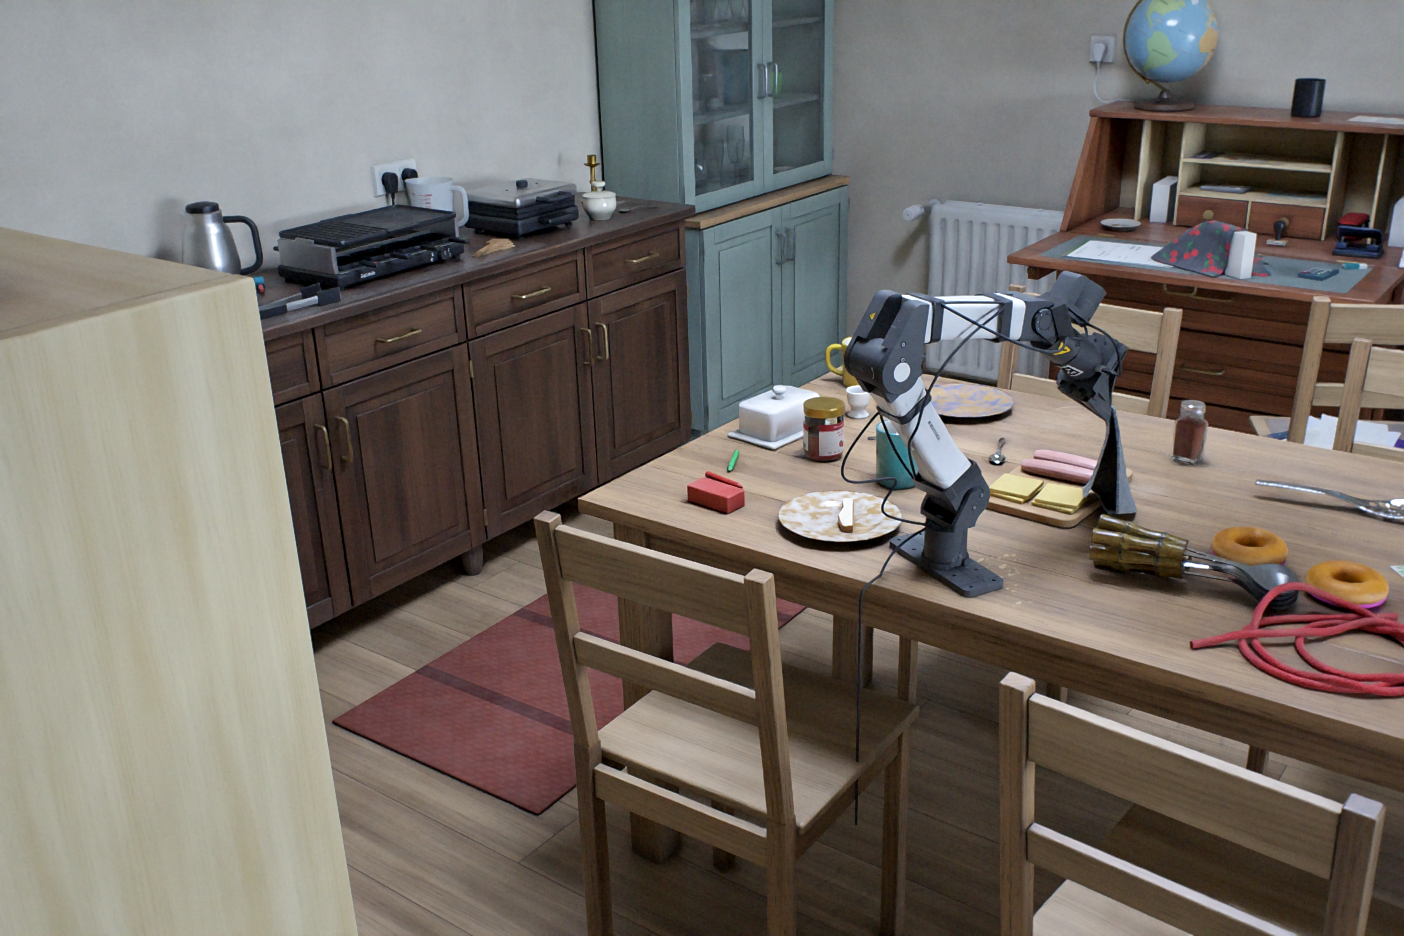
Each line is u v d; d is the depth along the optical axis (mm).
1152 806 1378
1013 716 1445
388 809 2709
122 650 758
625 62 4140
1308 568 1944
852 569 1983
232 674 823
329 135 3474
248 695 836
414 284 3207
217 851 842
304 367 3018
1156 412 2806
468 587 3613
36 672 719
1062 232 3981
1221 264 3459
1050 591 1901
